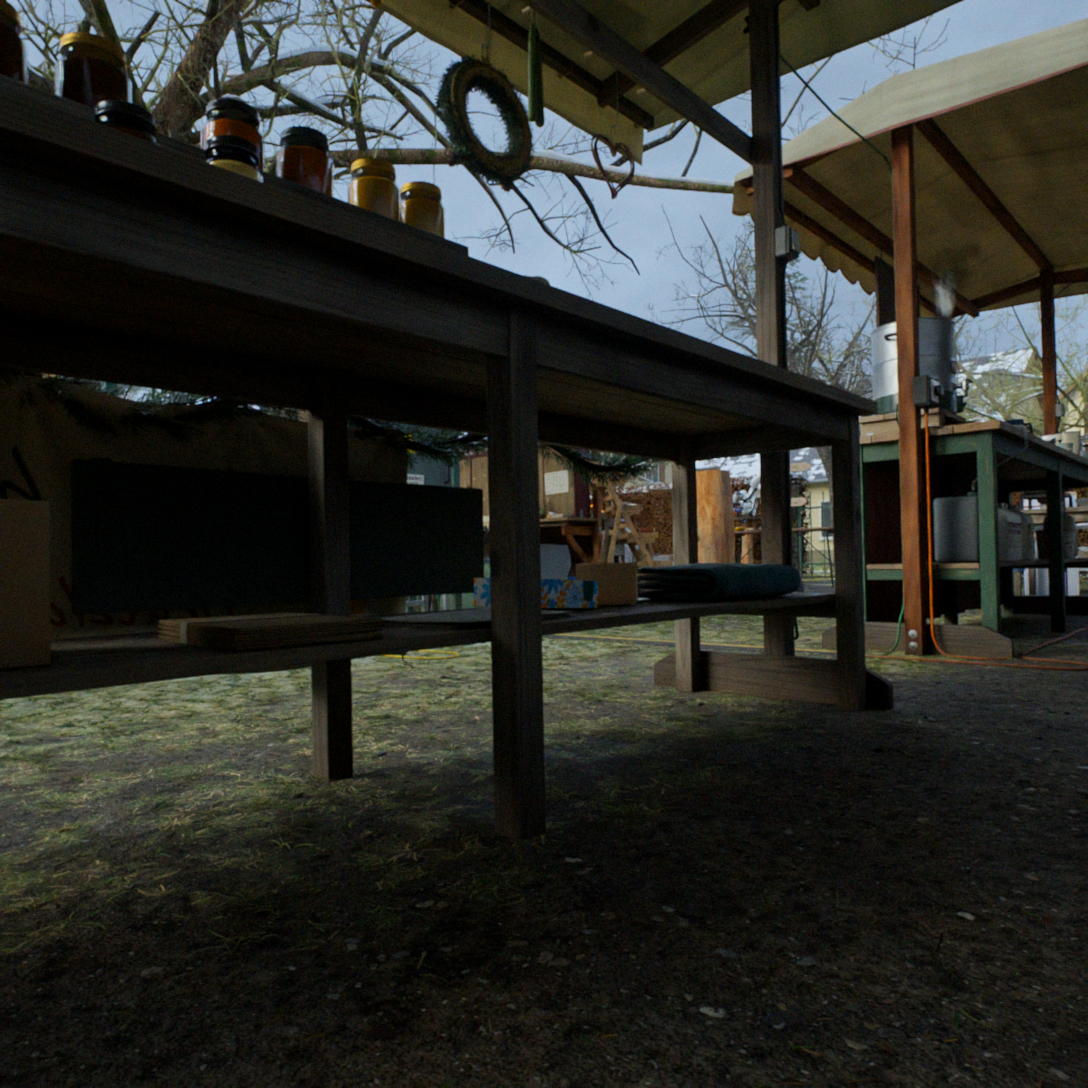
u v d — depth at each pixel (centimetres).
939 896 93.1
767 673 228.6
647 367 141.2
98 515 125.5
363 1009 71.7
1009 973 75.7
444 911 91.7
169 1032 68.8
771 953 80.4
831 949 81.0
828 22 260.9
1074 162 367.4
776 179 232.0
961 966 77.2
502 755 116.7
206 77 596.0
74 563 123.0
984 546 308.1
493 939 84.6
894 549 381.2
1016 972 75.9
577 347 127.2
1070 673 261.8
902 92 309.8
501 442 116.7
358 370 152.4
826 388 186.9
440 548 176.2
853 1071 61.8
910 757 157.2
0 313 114.1
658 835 115.5
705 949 81.5
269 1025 69.5
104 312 115.3
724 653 238.0
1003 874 99.1
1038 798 129.4
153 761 166.3
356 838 116.8
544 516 785.0
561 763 155.3
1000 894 93.3
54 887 100.9
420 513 172.3
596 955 80.7
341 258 95.5
